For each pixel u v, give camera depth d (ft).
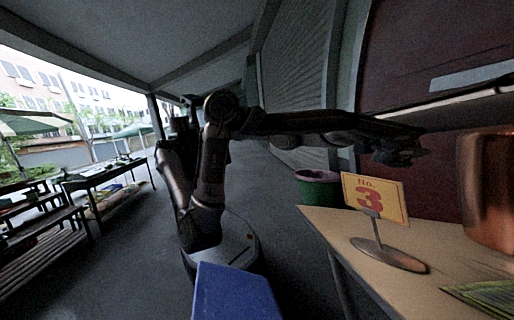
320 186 3.960
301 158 6.173
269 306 1.436
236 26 10.406
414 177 2.705
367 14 3.045
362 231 1.160
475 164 0.984
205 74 17.082
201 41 10.811
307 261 3.045
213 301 1.533
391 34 2.745
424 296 0.854
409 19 2.580
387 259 0.972
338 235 1.139
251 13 9.758
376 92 2.956
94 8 7.023
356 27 3.427
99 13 7.246
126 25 8.049
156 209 6.329
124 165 6.912
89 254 4.654
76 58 8.794
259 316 1.394
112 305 3.079
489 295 0.830
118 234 5.223
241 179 7.385
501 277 0.940
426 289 0.877
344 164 4.043
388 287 0.875
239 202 5.364
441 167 2.446
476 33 2.137
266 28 8.018
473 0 2.171
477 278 0.929
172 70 14.030
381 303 0.852
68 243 4.846
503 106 0.711
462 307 0.833
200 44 11.121
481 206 1.015
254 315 1.403
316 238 3.477
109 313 2.978
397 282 0.894
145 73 13.369
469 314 0.816
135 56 10.626
